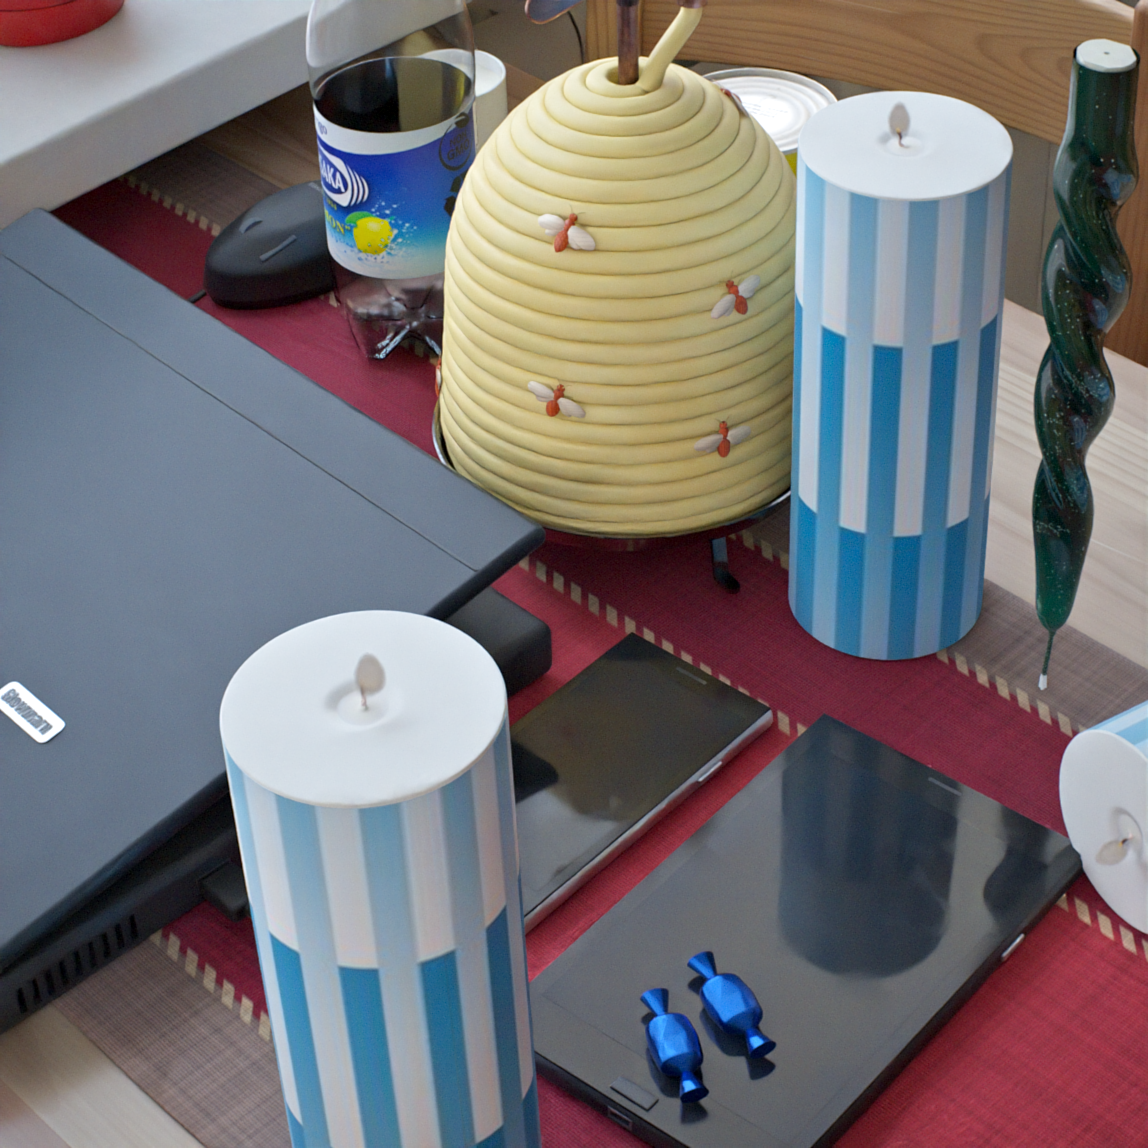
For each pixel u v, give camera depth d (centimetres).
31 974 84.3
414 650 68.6
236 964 87.3
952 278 87.9
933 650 98.3
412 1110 71.5
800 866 88.6
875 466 92.7
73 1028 85.4
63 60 122.7
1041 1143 80.0
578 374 95.3
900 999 83.6
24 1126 82.1
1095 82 79.6
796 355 93.5
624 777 92.6
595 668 97.3
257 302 118.5
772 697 97.0
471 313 97.4
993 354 91.7
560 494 98.3
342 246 112.0
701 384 95.7
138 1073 83.5
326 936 67.3
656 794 91.9
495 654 95.5
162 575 94.5
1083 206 82.1
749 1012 82.2
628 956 85.6
